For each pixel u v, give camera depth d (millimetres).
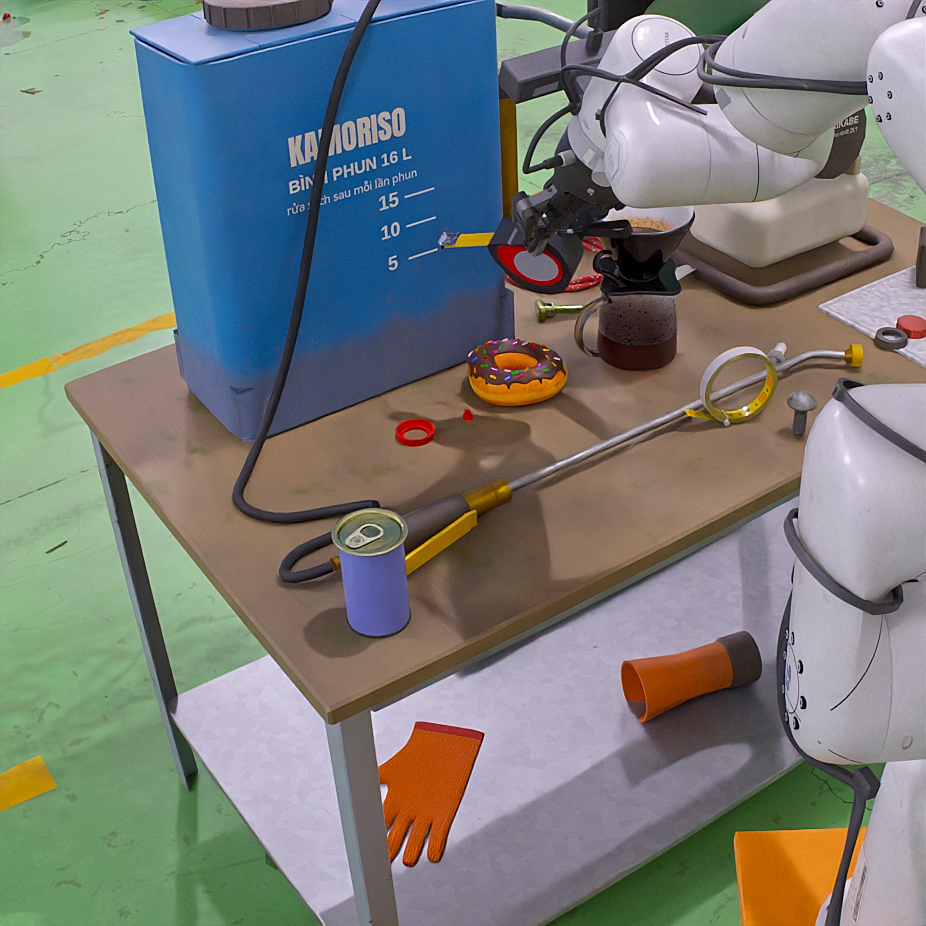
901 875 712
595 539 1178
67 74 4619
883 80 572
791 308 1510
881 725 617
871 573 589
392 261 1314
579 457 1251
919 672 613
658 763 1604
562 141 1053
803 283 1524
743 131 783
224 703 1726
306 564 1168
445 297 1376
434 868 1488
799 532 641
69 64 4728
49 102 4355
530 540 1181
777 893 858
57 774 1834
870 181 3447
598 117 940
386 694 1050
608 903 1617
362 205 1262
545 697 1712
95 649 2056
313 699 1040
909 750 629
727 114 782
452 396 1383
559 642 1797
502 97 1362
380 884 1198
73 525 2330
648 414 1339
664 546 1169
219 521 1225
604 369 1414
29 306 3055
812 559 610
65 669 2019
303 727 1686
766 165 915
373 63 1191
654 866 1662
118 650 2053
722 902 1604
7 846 1719
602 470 1263
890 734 620
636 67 896
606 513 1208
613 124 922
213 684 1757
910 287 1538
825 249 1637
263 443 1284
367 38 1174
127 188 3620
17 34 5211
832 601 604
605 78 915
